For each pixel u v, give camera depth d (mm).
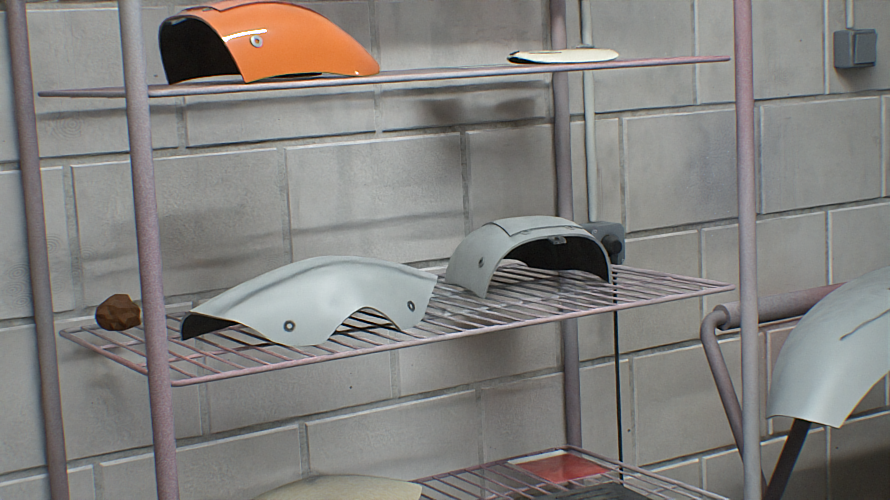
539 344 2408
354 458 2239
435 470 2321
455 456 2340
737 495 2683
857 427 2840
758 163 2642
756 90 2615
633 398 2535
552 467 2294
